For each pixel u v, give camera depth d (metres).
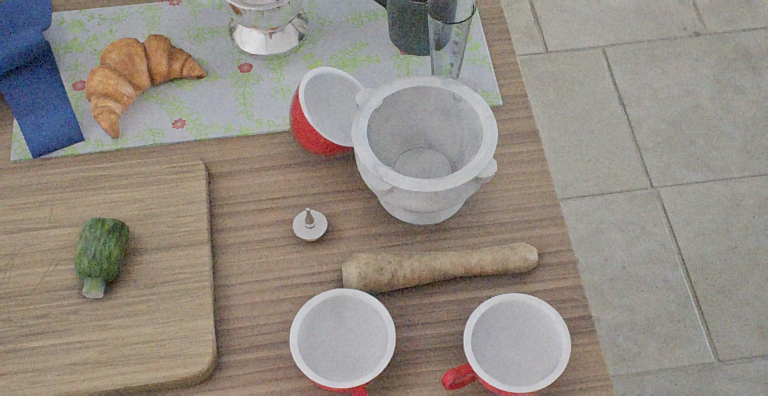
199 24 1.111
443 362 0.882
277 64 1.077
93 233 0.884
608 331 1.898
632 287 1.952
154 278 0.909
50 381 0.853
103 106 1.006
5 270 0.914
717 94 2.228
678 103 2.214
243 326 0.903
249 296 0.920
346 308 0.869
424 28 1.041
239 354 0.887
